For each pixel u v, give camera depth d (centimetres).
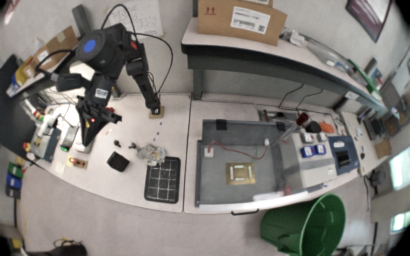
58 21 29.9
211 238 108.2
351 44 35.9
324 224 65.6
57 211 91.8
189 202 55.0
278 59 29.1
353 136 74.2
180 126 76.2
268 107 86.0
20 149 44.2
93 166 60.1
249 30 28.9
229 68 34.9
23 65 24.6
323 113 86.4
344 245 60.0
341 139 61.5
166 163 64.3
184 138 72.3
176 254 96.0
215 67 35.0
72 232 82.8
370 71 37.9
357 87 28.5
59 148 62.7
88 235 89.0
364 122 82.1
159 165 63.5
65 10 26.8
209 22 28.5
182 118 79.2
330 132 74.6
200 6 24.7
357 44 32.9
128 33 26.7
